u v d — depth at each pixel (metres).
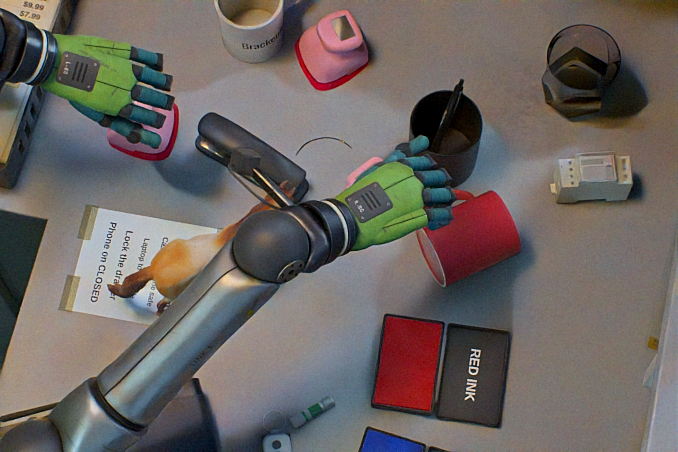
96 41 1.706
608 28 2.021
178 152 1.962
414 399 1.840
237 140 1.903
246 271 1.574
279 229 1.560
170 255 1.782
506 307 1.892
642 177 1.950
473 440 1.837
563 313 1.890
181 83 1.994
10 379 1.862
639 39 2.015
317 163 1.956
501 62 2.004
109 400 1.603
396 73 1.999
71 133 1.970
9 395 1.855
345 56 1.963
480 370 1.863
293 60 2.005
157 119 1.750
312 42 1.969
